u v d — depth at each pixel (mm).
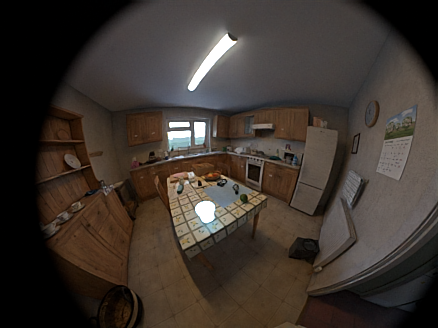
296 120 1515
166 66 352
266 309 316
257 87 1213
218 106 2197
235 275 660
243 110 2625
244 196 753
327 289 247
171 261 613
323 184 1262
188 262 685
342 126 1074
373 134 308
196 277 551
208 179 1120
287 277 611
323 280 353
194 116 2175
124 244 370
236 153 2661
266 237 1179
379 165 258
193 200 733
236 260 838
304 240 787
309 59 347
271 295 446
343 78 351
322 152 1158
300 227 1316
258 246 1040
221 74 816
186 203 681
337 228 591
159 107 1297
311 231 1200
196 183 1023
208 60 460
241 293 475
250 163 2323
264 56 470
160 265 504
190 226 478
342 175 1139
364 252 181
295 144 1962
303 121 1428
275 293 461
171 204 627
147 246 623
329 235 687
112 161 676
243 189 995
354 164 723
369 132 365
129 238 514
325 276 372
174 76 583
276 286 532
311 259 756
